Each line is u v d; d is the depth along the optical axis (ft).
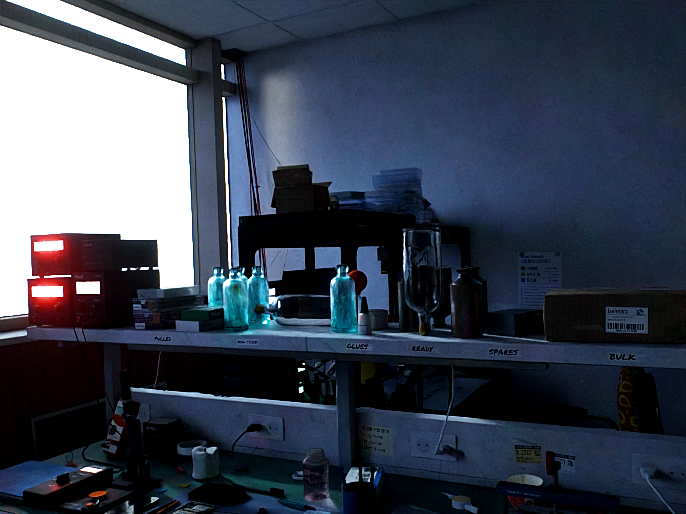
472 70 10.594
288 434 5.975
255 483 5.401
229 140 12.915
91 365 8.656
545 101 10.070
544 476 4.910
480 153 10.566
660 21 9.302
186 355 10.355
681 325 3.875
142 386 9.479
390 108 11.284
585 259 9.855
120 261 5.998
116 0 9.857
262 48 12.387
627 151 9.546
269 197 12.505
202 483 5.446
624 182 9.575
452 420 5.248
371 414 5.575
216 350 5.355
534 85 10.141
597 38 9.698
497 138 10.431
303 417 5.895
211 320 5.582
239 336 5.193
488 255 10.547
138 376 9.413
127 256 6.078
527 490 4.066
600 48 9.682
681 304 3.879
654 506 4.574
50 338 6.242
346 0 10.177
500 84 10.387
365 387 7.048
